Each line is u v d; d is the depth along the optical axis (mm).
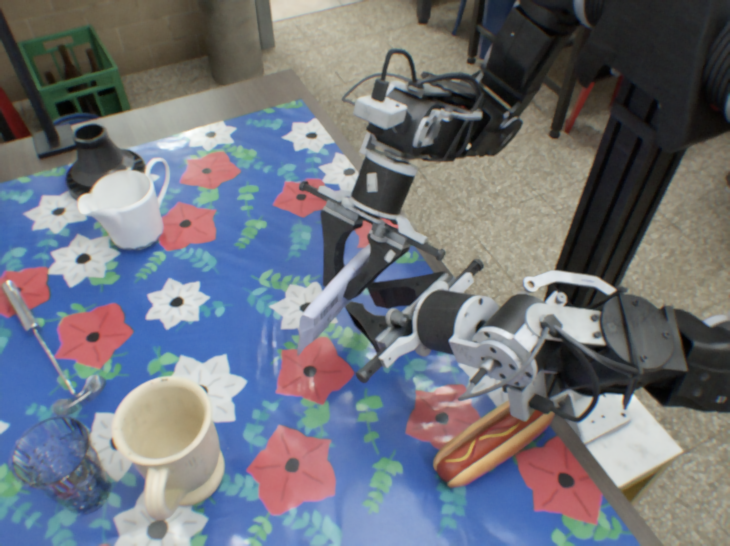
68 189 908
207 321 774
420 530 609
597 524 612
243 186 938
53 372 727
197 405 600
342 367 730
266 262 838
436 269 830
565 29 671
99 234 873
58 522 615
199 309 787
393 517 617
